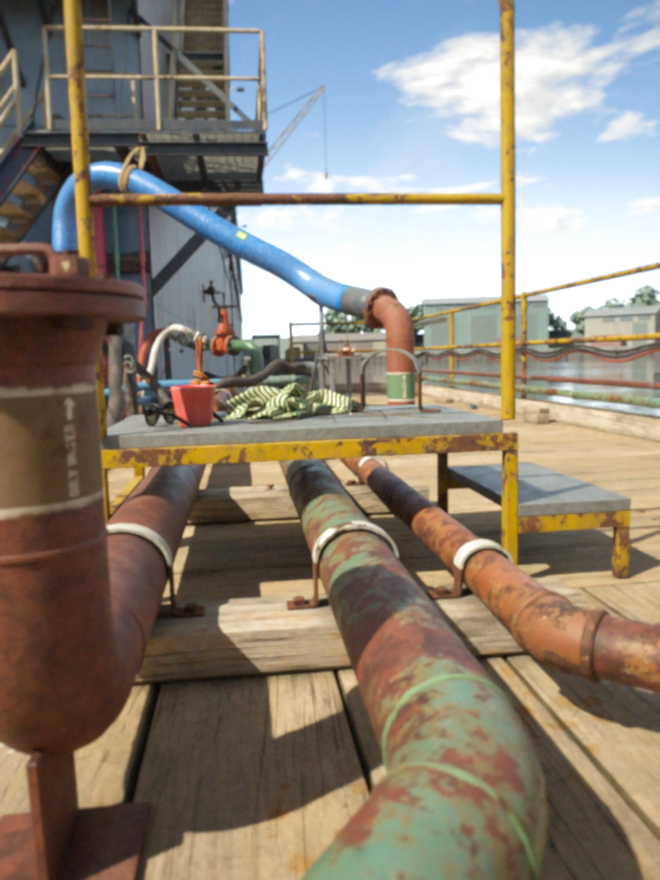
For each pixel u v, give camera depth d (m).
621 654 0.922
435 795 0.508
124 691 0.807
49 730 0.703
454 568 1.351
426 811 0.491
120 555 1.111
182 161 8.807
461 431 1.636
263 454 1.567
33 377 0.639
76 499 0.678
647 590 1.626
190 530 2.337
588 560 1.871
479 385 7.080
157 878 0.760
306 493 1.756
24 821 0.842
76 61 1.422
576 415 5.163
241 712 1.121
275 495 2.422
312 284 6.415
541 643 0.993
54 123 7.496
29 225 8.644
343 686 1.204
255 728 1.071
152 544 1.249
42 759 0.721
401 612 0.877
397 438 1.600
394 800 0.509
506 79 1.533
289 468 2.238
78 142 1.441
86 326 0.618
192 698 1.171
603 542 2.041
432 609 0.914
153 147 7.689
